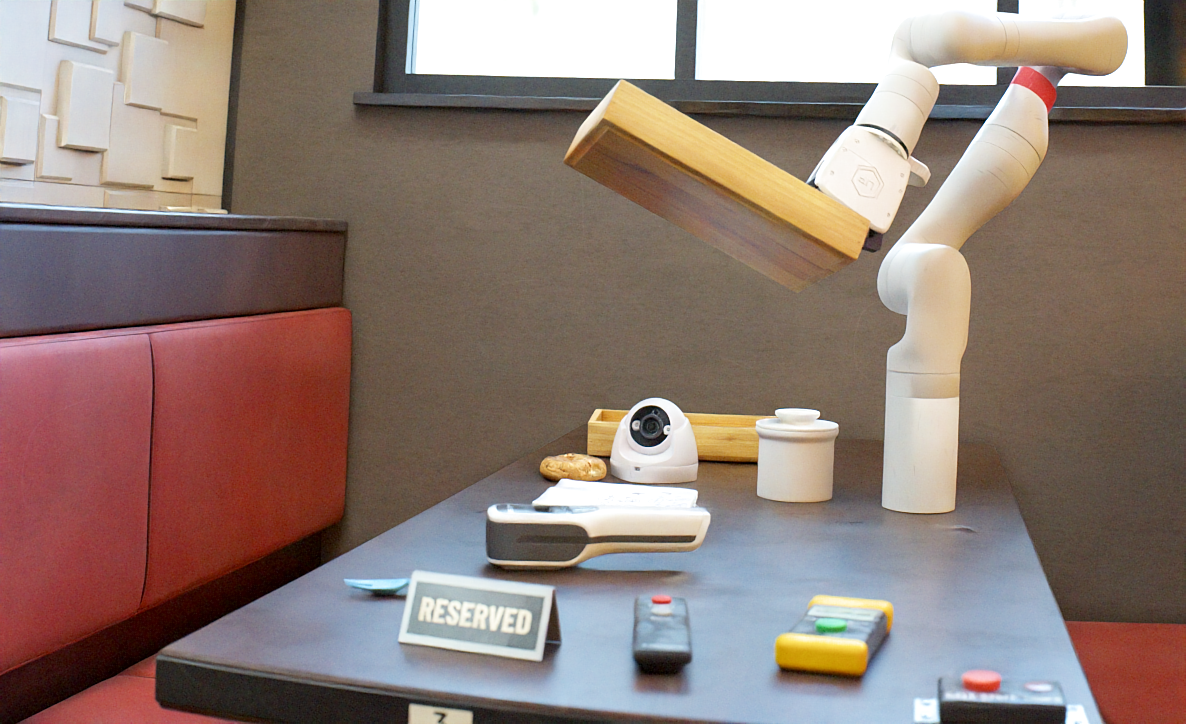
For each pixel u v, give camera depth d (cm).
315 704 99.3
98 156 222.3
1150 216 234.0
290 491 224.1
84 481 165.0
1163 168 234.9
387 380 253.3
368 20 264.8
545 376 248.3
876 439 236.5
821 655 105.4
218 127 263.4
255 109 266.1
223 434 201.7
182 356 191.1
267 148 264.5
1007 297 236.3
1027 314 235.2
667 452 190.5
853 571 140.4
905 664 108.3
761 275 244.4
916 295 174.8
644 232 249.2
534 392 248.2
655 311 246.7
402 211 257.8
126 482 174.9
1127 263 233.5
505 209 254.4
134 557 175.9
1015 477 231.2
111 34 223.1
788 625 119.7
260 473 213.2
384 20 268.0
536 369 248.8
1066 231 236.2
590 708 96.2
